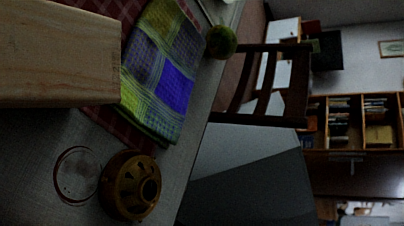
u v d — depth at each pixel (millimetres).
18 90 165
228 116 871
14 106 202
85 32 216
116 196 319
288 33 3074
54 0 271
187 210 1332
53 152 272
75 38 207
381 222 4622
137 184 333
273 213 1447
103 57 234
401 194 1757
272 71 985
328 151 1557
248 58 1070
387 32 2876
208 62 585
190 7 528
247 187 1203
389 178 1585
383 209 4306
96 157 325
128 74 362
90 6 317
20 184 234
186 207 1306
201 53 520
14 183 228
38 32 177
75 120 300
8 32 157
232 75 2430
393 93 2135
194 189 1182
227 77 2337
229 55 564
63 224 274
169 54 447
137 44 373
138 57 376
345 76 2827
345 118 2278
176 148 476
